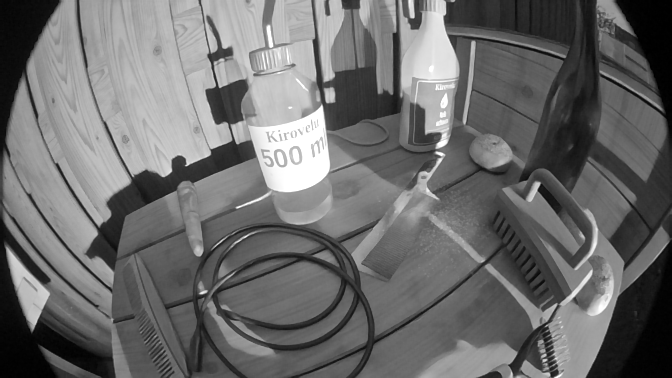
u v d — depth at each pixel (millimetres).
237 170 333
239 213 266
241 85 352
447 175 286
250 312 176
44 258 220
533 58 248
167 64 261
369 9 354
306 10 327
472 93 425
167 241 237
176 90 296
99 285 376
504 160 264
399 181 285
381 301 178
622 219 150
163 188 379
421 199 261
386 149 339
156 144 326
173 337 142
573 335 97
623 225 147
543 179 150
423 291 179
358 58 417
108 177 292
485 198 250
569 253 125
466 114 464
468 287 174
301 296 187
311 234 230
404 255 209
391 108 570
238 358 143
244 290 192
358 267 203
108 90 224
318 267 208
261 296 188
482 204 244
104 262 362
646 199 90
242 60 326
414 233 225
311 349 151
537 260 143
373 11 360
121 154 313
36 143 126
